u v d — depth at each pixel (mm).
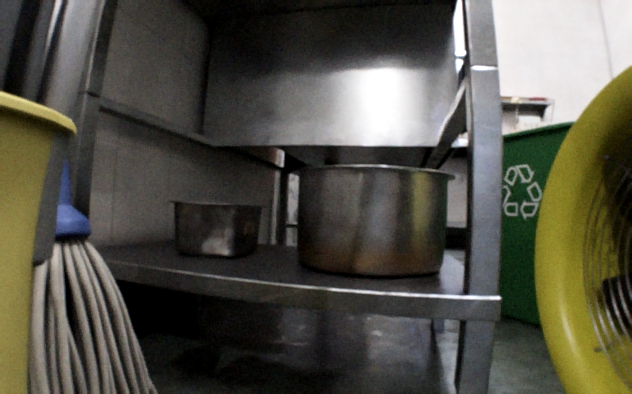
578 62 3000
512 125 3135
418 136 882
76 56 135
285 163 1751
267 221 1659
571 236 376
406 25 907
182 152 987
